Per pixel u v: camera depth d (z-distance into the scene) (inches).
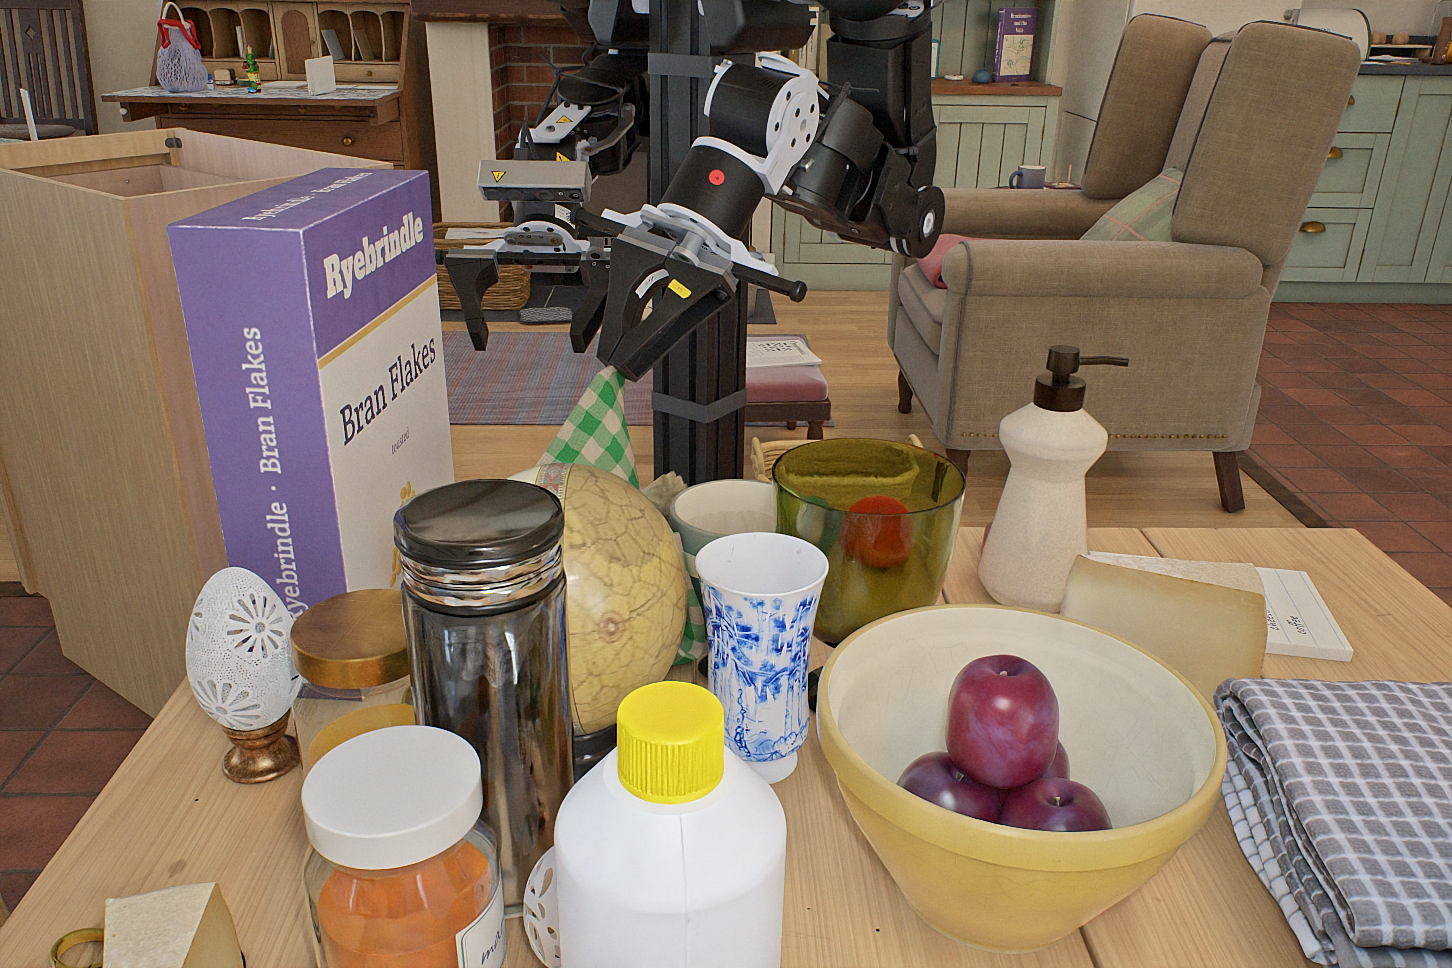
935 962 18.80
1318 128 90.14
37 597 87.11
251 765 22.75
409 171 27.64
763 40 33.37
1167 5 155.25
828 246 177.28
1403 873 17.55
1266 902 20.18
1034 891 16.70
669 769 11.40
